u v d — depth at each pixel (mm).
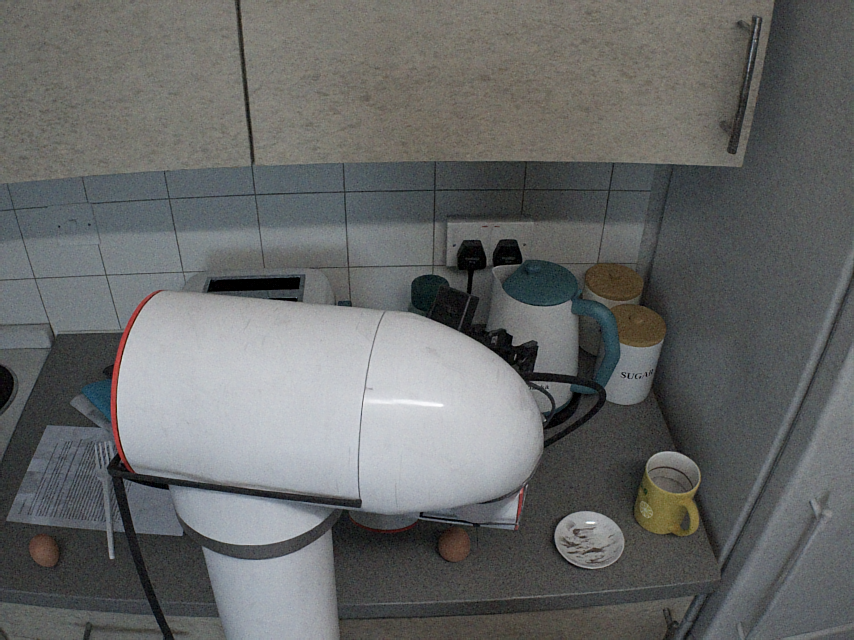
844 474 826
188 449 396
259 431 385
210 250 1305
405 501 398
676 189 1190
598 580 986
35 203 1222
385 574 997
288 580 474
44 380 1291
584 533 1040
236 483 405
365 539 1043
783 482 851
